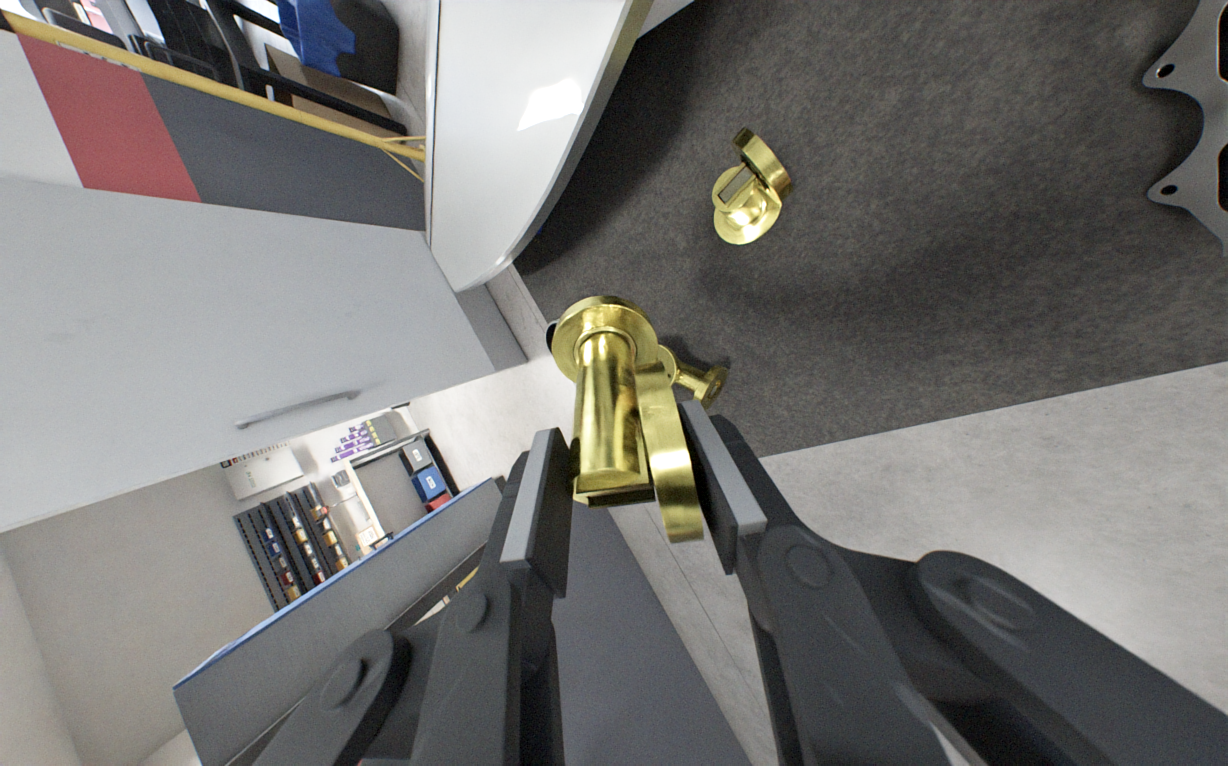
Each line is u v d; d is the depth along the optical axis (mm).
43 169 874
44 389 694
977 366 174
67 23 1428
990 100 145
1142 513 585
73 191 865
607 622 1421
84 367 743
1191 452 533
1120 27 121
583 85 143
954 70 149
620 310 106
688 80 222
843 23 167
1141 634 631
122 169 990
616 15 120
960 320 173
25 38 976
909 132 164
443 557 2043
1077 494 629
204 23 1315
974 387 177
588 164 297
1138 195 129
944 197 163
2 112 871
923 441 760
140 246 906
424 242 1668
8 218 768
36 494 633
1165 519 571
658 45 227
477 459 2895
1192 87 108
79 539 2149
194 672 1269
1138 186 129
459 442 3084
